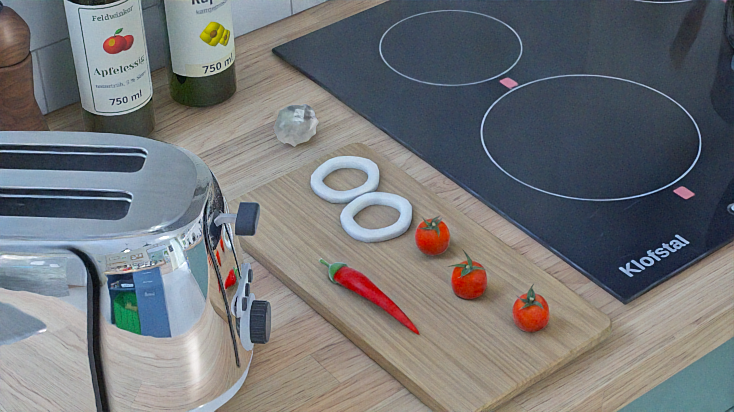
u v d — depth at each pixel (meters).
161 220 1.031
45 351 1.052
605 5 1.603
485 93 1.472
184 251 1.034
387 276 1.235
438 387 1.130
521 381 1.133
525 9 1.601
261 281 1.262
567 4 1.607
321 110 1.466
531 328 1.167
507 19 1.585
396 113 1.448
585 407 1.149
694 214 1.310
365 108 1.456
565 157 1.383
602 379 1.158
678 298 1.232
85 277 1.020
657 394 1.283
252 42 1.572
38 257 1.016
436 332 1.179
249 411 1.140
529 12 1.595
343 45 1.551
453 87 1.482
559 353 1.157
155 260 1.024
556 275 1.259
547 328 1.180
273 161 1.400
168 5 1.405
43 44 1.428
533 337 1.172
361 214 1.303
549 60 1.518
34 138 1.109
